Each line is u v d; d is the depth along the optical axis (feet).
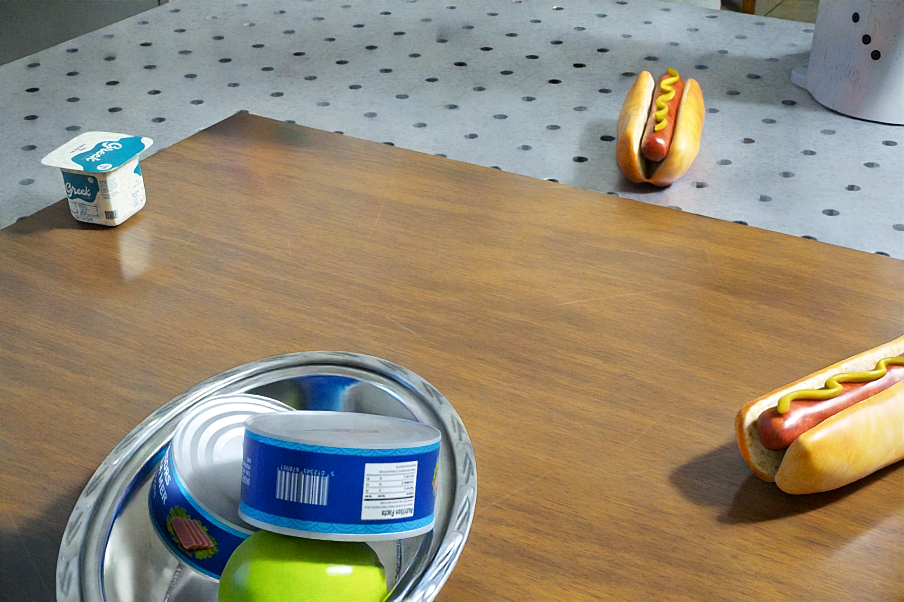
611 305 2.856
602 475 2.334
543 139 3.669
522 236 3.149
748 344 2.707
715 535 2.188
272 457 1.825
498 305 2.864
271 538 1.853
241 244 3.136
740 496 2.276
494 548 2.168
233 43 4.428
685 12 4.640
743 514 2.234
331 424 1.982
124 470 2.097
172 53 4.349
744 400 2.531
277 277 2.991
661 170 3.315
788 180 3.406
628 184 3.401
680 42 4.362
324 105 3.952
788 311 2.821
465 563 2.137
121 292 2.941
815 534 2.187
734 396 2.543
